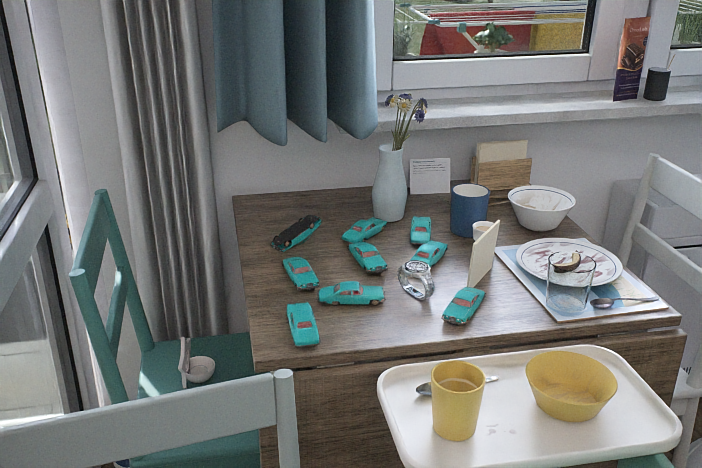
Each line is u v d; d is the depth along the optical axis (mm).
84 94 1600
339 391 1171
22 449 864
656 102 1793
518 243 1530
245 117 1602
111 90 1607
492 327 1238
